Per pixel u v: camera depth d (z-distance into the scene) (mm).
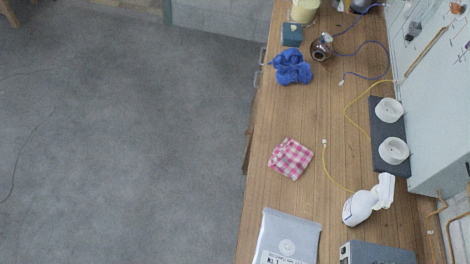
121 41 2411
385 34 1387
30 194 1758
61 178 1822
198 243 1713
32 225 1677
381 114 955
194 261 1664
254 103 1913
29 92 2098
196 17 2460
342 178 1006
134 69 2284
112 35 2434
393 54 1130
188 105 2169
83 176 1841
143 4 2649
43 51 2287
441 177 788
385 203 733
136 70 2281
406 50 1042
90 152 1922
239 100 2234
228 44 2506
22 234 1650
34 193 1763
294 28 1254
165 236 1714
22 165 1839
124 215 1750
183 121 2099
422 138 861
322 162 1029
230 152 2015
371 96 1010
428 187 840
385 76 1256
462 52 767
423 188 848
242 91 2278
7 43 2292
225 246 1718
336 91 1191
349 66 1265
